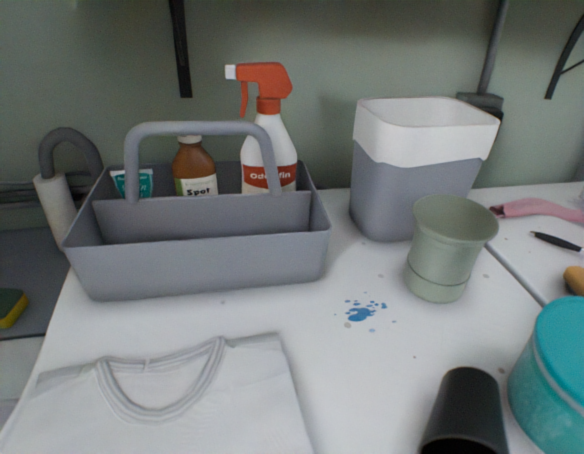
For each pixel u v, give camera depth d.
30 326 0.556
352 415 0.359
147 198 0.508
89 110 0.677
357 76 0.761
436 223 0.440
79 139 0.624
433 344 0.436
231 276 0.475
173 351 0.411
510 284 0.532
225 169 0.622
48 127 0.674
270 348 0.410
